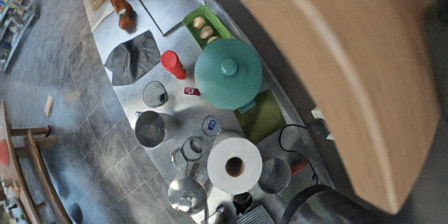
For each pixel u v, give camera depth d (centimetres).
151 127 51.8
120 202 139.5
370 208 29.8
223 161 31.7
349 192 39.4
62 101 143.3
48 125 138.9
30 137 97.7
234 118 55.0
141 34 54.8
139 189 140.3
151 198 140.0
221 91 34.4
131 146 141.8
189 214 36.4
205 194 36.6
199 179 38.8
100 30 56.4
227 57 34.4
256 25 40.3
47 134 139.9
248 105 36.5
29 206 64.9
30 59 146.0
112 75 55.3
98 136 142.0
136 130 41.7
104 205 139.1
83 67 144.8
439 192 7.8
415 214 13.1
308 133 48.9
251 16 39.3
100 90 143.8
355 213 21.3
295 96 45.0
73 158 140.8
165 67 40.2
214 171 31.6
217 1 51.0
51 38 147.0
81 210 138.2
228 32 51.1
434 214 8.3
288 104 49.5
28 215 64.2
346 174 37.2
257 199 54.0
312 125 33.3
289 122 55.0
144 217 139.1
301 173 54.3
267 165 54.3
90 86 144.0
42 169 98.5
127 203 139.5
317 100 5.6
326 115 5.5
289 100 49.3
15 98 143.5
